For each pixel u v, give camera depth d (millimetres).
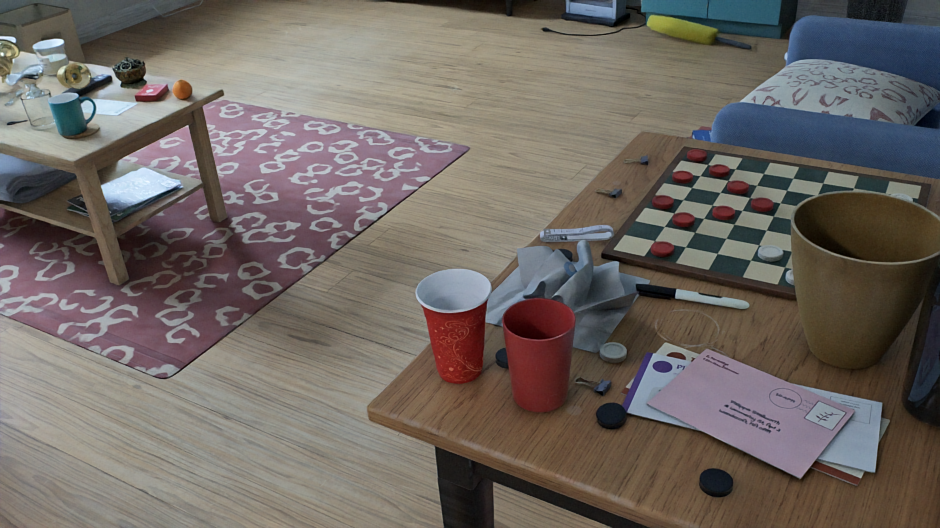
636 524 914
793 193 1282
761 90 2170
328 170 3166
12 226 2952
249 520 1801
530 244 1226
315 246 2714
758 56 3884
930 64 2302
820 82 2133
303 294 2499
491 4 4823
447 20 4624
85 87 2724
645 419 915
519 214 2814
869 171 1345
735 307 1065
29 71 2709
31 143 2421
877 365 964
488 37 4343
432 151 3246
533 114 3493
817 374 957
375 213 2872
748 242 1177
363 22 4688
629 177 1378
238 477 1906
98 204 2463
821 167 1346
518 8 4727
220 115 3680
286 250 2704
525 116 3481
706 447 875
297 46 4412
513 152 3207
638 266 1161
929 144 1761
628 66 3880
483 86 3785
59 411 2131
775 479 834
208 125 3595
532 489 973
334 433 2005
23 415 2127
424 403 957
